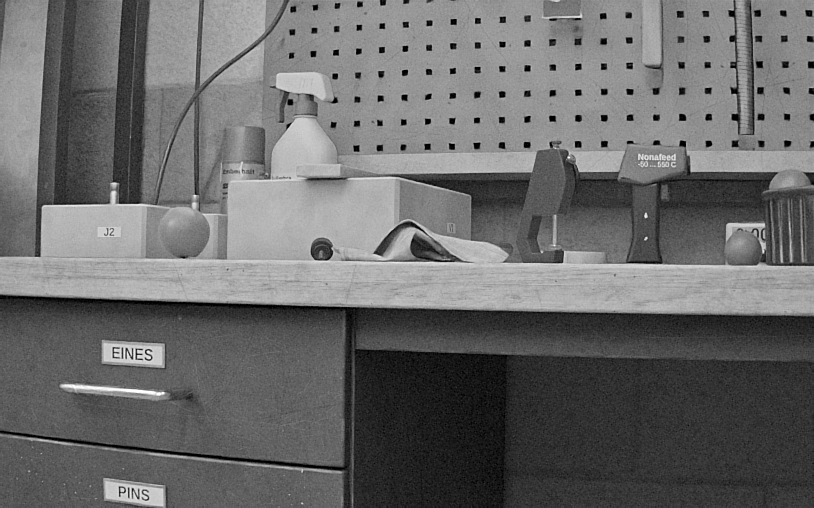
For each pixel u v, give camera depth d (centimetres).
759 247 133.8
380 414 108.5
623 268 89.2
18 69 164.8
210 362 104.5
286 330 102.1
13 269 108.1
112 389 102.6
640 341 93.5
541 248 162.5
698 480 154.7
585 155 147.4
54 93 159.3
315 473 100.9
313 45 172.1
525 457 162.5
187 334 105.3
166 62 183.0
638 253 137.9
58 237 120.3
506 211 164.3
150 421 106.5
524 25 161.6
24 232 163.4
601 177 154.4
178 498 105.4
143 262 103.1
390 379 111.2
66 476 109.7
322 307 102.8
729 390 153.4
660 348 93.0
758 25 150.9
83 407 109.1
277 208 116.1
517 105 161.7
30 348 111.4
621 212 158.9
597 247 159.9
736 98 151.8
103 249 118.8
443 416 128.9
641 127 156.0
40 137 159.9
